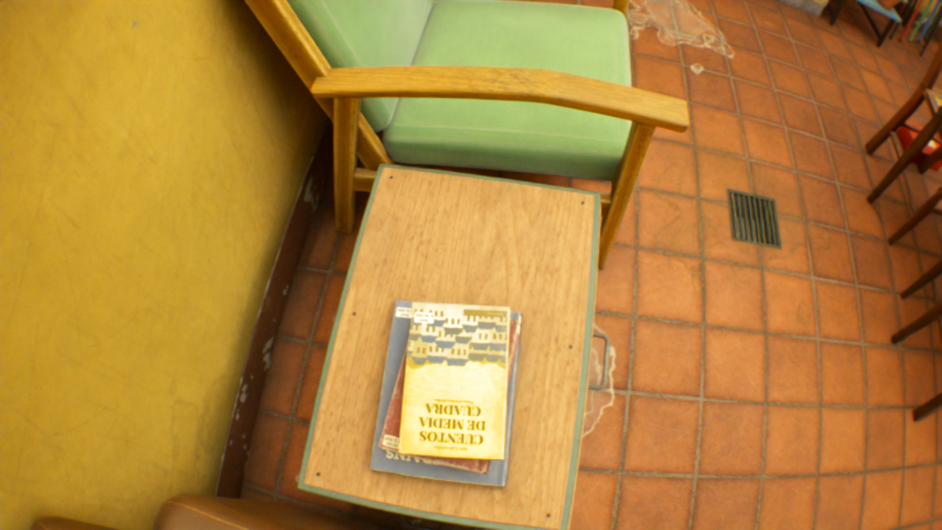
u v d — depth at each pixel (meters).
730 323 1.310
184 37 0.710
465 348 0.754
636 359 1.274
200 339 0.931
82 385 0.579
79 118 0.516
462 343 0.757
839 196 1.499
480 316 0.775
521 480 0.742
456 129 1.093
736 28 1.866
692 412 1.210
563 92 0.834
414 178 0.972
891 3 1.670
